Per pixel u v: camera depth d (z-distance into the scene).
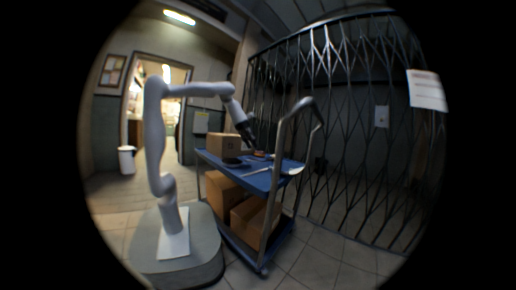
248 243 0.478
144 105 0.248
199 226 0.433
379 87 1.705
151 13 0.614
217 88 0.404
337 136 2.562
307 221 0.860
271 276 0.369
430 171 0.716
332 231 0.697
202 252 0.298
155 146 0.284
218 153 0.654
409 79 0.317
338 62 2.387
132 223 0.401
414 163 1.161
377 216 0.749
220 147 0.636
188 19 1.027
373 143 1.908
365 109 2.021
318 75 2.877
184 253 0.259
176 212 0.353
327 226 0.769
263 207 0.617
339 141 2.524
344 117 2.419
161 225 0.348
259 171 0.508
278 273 0.389
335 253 0.480
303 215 0.950
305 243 0.612
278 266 0.438
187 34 1.313
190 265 0.224
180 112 1.786
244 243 0.487
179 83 3.805
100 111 0.602
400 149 1.431
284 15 1.543
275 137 4.025
